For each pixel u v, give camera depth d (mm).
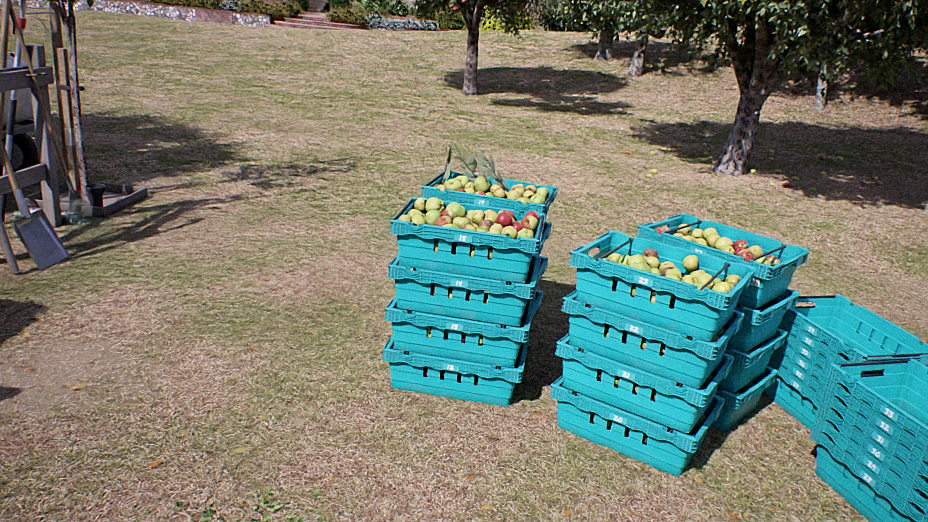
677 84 14642
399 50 17413
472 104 11380
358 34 20017
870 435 2579
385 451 2754
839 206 7199
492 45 18312
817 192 7745
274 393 3068
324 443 2763
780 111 13271
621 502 2595
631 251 3015
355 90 11692
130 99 9055
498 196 3528
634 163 8266
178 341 3429
